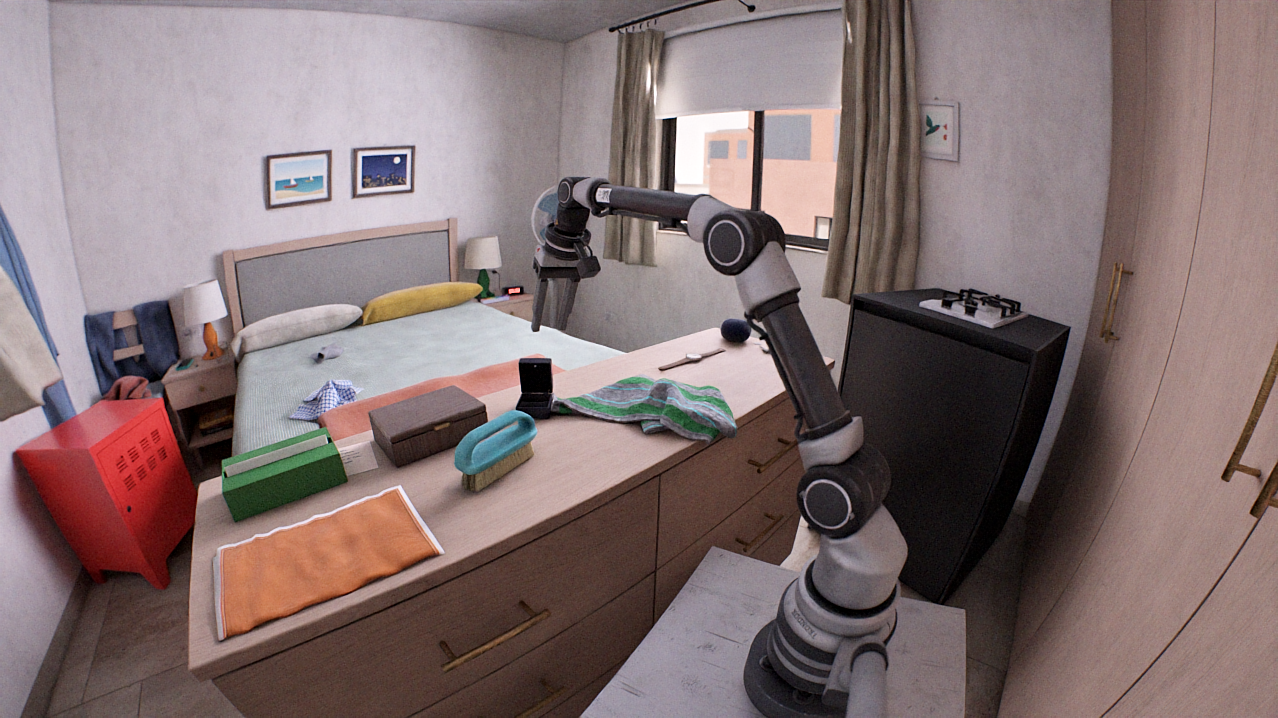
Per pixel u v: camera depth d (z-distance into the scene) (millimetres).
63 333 906
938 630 520
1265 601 169
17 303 530
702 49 2158
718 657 522
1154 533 419
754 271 414
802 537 1599
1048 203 1285
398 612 409
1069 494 970
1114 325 903
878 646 283
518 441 650
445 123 2459
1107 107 999
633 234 2562
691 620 588
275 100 1623
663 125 2554
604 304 3170
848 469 379
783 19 1807
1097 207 1142
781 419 1014
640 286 2902
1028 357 930
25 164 657
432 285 2316
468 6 2018
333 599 360
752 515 1042
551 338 1897
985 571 1296
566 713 698
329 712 341
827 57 1732
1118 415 741
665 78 2369
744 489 965
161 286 1409
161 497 951
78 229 1005
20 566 469
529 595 561
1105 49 926
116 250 1179
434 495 568
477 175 2749
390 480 585
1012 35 1161
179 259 1461
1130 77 746
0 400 472
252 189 1690
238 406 1112
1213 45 327
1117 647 387
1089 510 757
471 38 2358
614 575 694
